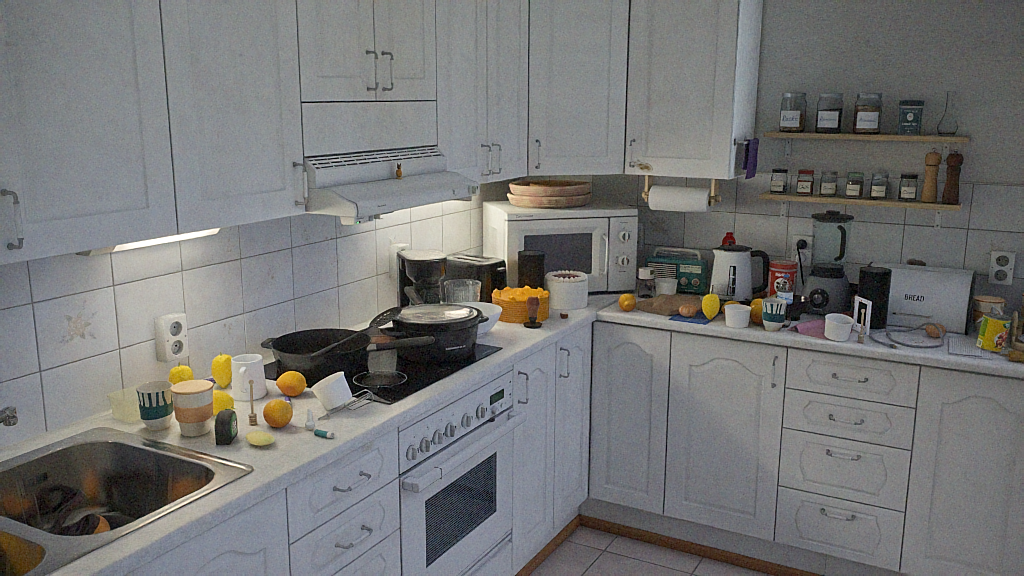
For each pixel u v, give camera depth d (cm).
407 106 259.2
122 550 155.2
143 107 181.1
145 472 199.1
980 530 277.8
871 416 287.0
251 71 205.3
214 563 175.3
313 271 280.6
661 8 321.2
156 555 158.3
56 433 207.0
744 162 323.5
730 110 316.2
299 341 265.3
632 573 319.6
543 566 323.8
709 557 329.9
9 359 196.9
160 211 187.4
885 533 291.8
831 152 334.9
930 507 283.7
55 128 165.1
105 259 215.0
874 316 298.9
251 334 260.0
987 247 315.4
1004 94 305.2
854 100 327.8
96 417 217.0
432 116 270.9
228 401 215.5
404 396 231.6
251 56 204.8
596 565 324.8
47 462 195.3
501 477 277.3
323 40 225.2
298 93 219.4
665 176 366.4
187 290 237.7
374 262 307.6
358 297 302.0
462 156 288.2
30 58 159.6
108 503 204.5
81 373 212.7
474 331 264.5
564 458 319.4
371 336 287.2
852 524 296.4
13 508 189.2
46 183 164.7
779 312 295.4
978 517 277.4
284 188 219.0
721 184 356.0
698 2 314.6
